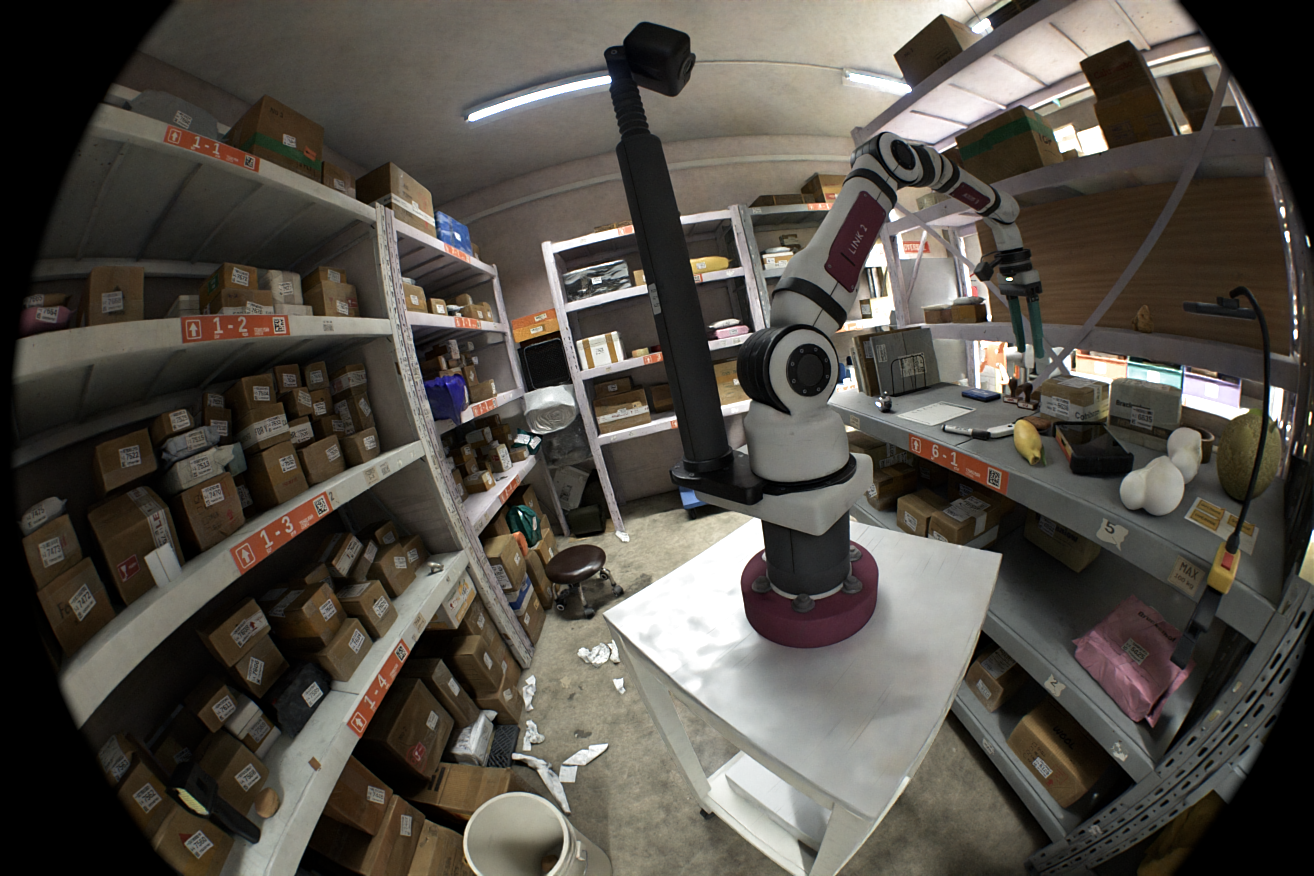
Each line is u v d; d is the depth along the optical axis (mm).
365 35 525
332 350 1006
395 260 1061
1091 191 513
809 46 1288
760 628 382
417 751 663
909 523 942
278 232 649
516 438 2367
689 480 400
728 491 362
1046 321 752
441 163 1787
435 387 1258
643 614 469
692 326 372
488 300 2288
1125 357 1245
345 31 439
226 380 627
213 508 381
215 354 446
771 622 362
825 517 307
